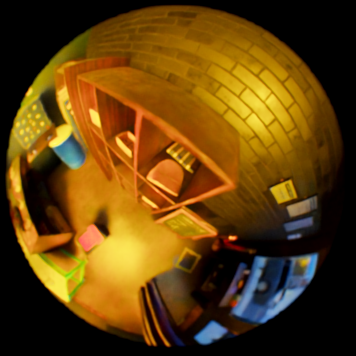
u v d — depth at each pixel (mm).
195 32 137
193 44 204
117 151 528
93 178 1408
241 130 436
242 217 943
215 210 1160
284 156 347
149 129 317
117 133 569
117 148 536
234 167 255
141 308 481
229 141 319
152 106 228
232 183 220
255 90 254
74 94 265
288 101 177
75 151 1069
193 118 281
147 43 240
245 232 1137
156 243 1415
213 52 209
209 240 1787
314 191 249
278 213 584
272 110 263
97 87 209
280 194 481
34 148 373
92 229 777
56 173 1039
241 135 455
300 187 340
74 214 1017
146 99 236
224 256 1588
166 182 542
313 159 203
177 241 1560
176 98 316
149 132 334
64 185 1078
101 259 925
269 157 418
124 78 273
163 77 420
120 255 1095
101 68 271
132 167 530
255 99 284
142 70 417
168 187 535
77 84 232
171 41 213
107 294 606
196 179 558
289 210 477
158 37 197
